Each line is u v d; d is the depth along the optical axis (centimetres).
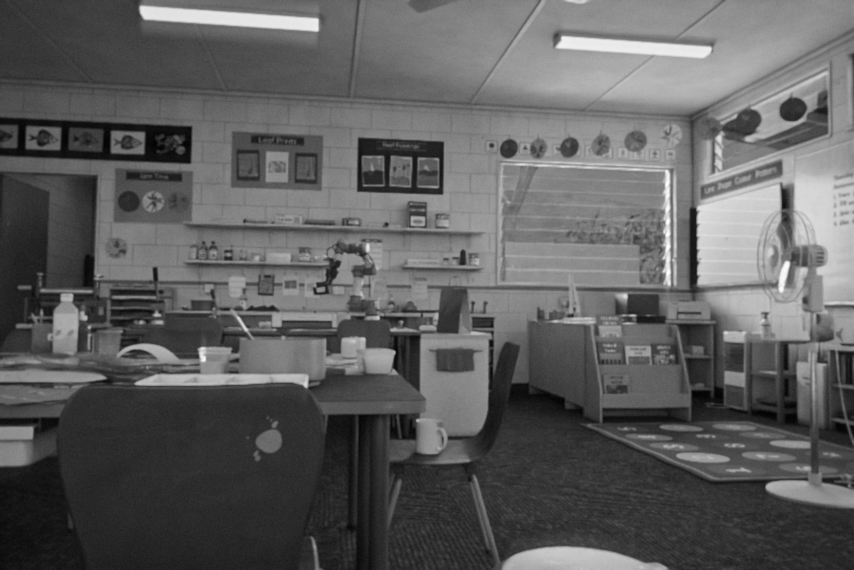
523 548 235.2
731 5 464.4
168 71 606.4
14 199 659.6
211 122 655.5
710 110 690.4
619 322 540.4
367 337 426.2
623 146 715.5
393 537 245.0
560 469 354.4
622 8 470.8
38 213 706.8
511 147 674.2
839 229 513.8
